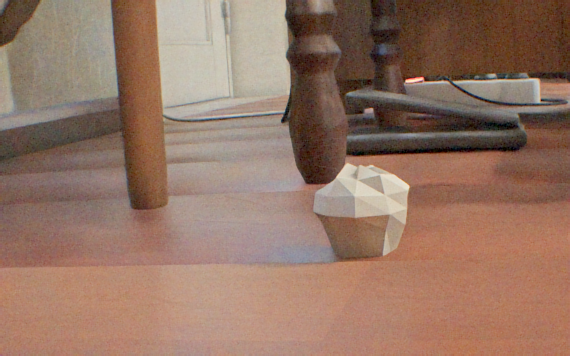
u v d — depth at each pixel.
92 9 1.282
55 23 1.168
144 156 0.519
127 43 0.503
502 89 1.346
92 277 0.357
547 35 0.952
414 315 0.275
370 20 0.988
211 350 0.254
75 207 0.563
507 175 0.574
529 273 0.317
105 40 1.331
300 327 0.271
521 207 0.452
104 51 1.329
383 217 0.349
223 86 2.447
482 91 1.353
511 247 0.361
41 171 0.831
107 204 0.564
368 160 0.705
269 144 0.911
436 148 0.727
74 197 0.614
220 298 0.311
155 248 0.408
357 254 0.361
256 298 0.308
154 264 0.373
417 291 0.303
